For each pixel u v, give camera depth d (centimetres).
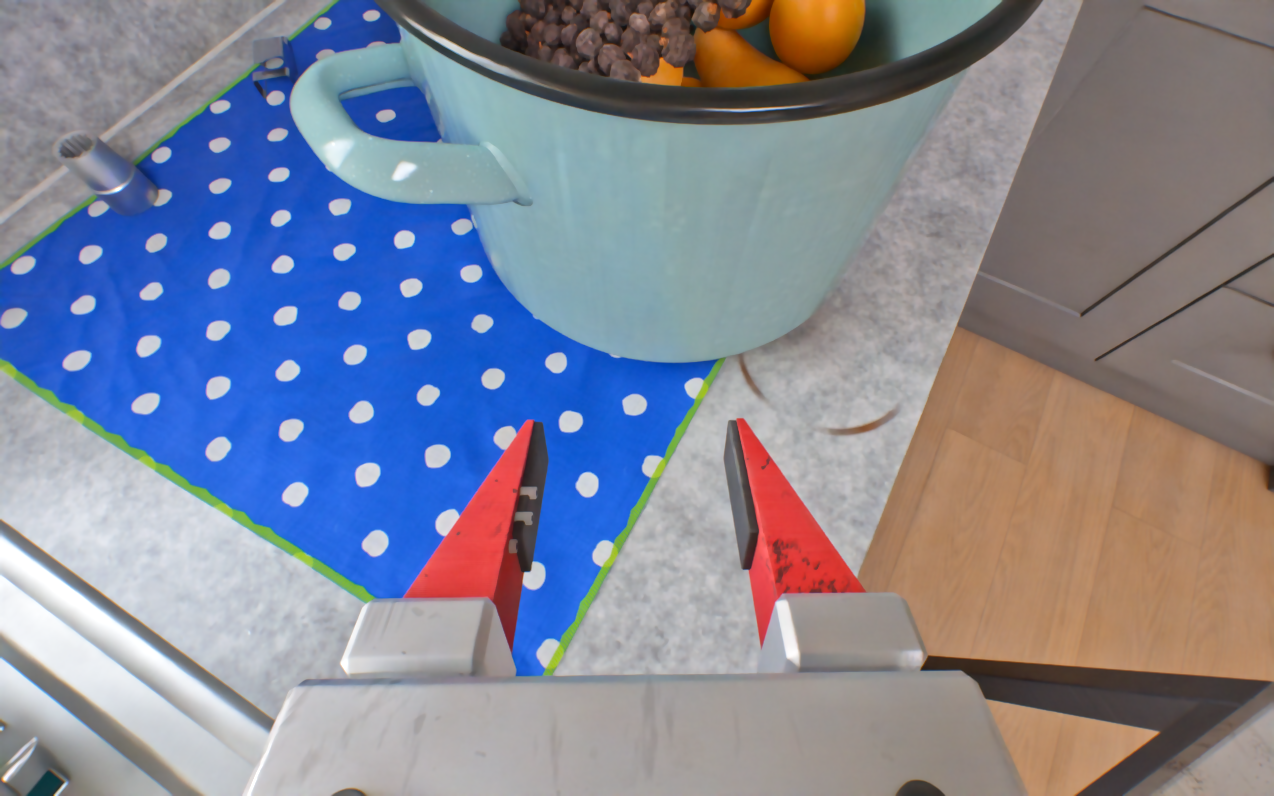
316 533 30.2
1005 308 121.5
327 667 27.8
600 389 33.8
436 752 6.5
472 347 34.7
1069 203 97.0
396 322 35.3
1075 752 105.9
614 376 34.1
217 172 39.7
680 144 18.3
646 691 7.0
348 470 31.6
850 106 16.5
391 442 32.3
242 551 29.9
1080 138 88.0
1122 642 113.6
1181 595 117.3
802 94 16.2
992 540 121.0
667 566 30.0
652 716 6.8
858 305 36.5
